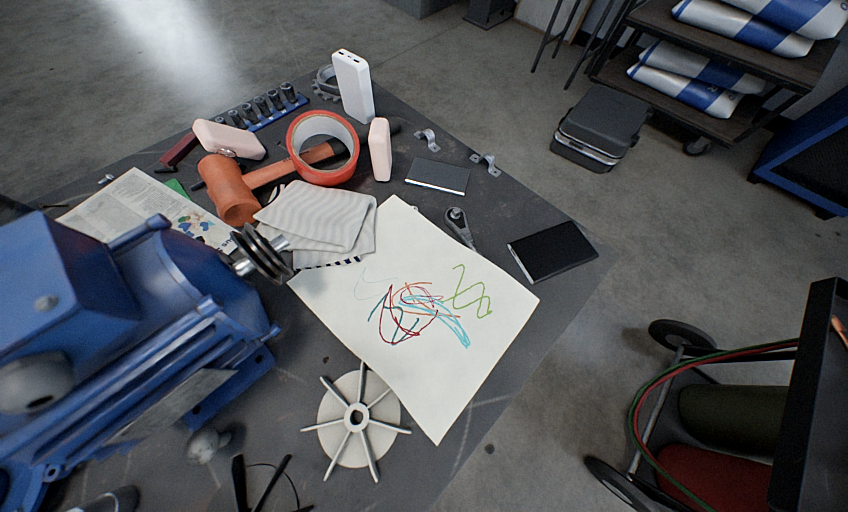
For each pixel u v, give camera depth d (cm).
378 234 40.6
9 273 15.6
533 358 32.8
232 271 26.2
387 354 32.4
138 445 28.2
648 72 163.8
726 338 117.6
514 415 102.9
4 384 13.7
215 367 23.7
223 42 222.4
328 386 29.4
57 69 201.3
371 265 38.1
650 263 134.0
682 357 113.6
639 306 123.6
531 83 202.7
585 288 37.1
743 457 86.4
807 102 164.1
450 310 35.4
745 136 142.4
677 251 137.4
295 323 34.3
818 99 160.6
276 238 28.9
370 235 39.0
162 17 240.0
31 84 192.4
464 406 30.3
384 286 36.8
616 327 119.0
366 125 47.9
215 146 39.8
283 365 32.0
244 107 48.5
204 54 213.7
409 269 38.0
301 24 238.2
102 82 194.8
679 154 170.0
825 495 45.5
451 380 31.5
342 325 34.1
